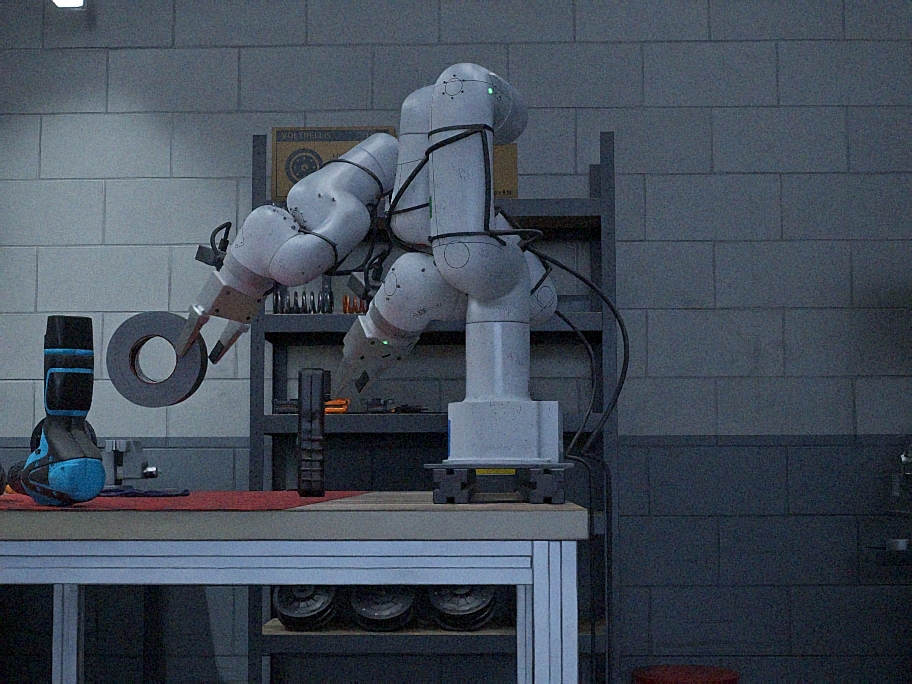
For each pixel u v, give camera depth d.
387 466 4.213
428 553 1.414
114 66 4.341
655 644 4.147
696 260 4.241
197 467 4.228
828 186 4.249
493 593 3.825
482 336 1.748
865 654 4.128
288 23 4.337
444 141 1.674
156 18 4.350
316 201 2.010
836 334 4.211
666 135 4.275
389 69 4.316
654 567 4.166
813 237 4.237
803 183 4.252
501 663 4.155
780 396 4.200
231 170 4.303
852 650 4.130
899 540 3.684
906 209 4.236
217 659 4.179
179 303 4.273
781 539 4.163
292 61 4.327
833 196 4.246
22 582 1.422
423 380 4.233
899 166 4.248
